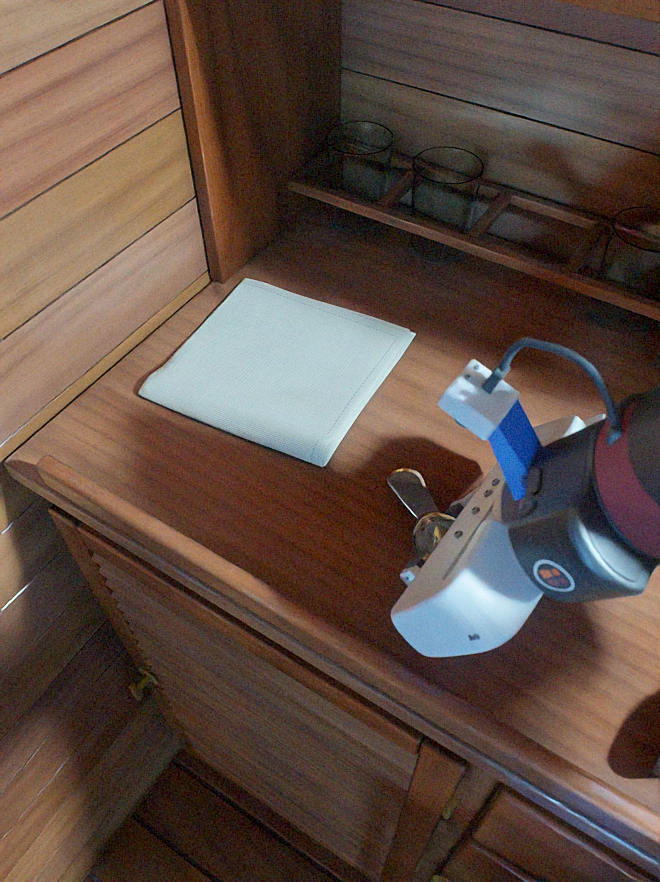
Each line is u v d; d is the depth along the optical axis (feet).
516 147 2.432
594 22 2.048
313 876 3.852
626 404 1.242
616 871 1.544
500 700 1.585
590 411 2.132
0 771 2.690
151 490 1.952
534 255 2.621
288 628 1.643
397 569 1.796
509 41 2.212
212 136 2.138
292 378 2.202
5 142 1.625
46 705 2.778
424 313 2.416
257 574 1.787
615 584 1.182
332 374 2.213
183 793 4.119
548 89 2.245
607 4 1.302
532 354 2.289
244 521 1.887
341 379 2.196
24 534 2.250
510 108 2.353
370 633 1.687
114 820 3.854
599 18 2.034
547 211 2.470
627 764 1.498
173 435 2.076
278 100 2.343
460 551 1.488
